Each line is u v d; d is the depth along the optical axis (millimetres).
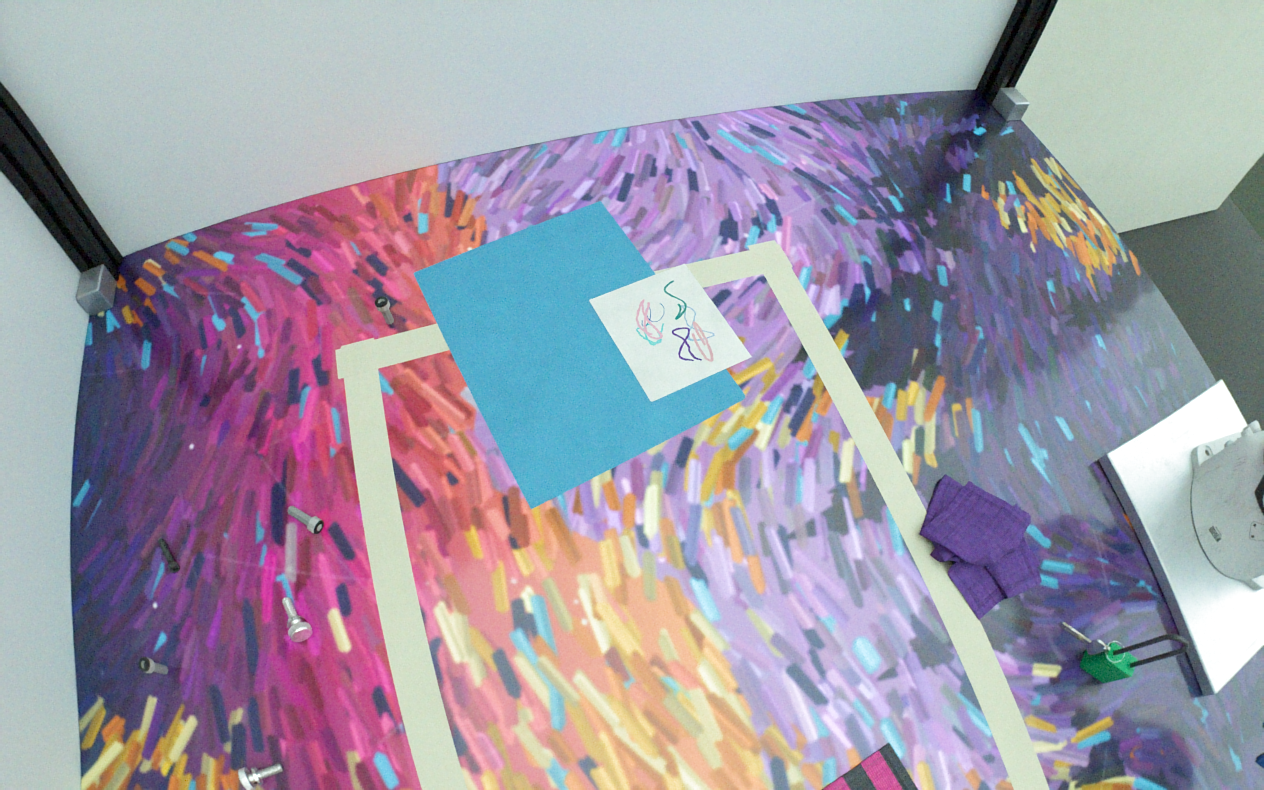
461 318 602
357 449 527
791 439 562
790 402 582
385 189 685
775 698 449
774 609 485
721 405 574
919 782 416
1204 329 1729
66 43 392
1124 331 664
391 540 490
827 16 703
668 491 530
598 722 433
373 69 577
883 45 768
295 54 527
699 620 477
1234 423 588
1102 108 1227
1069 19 949
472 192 689
